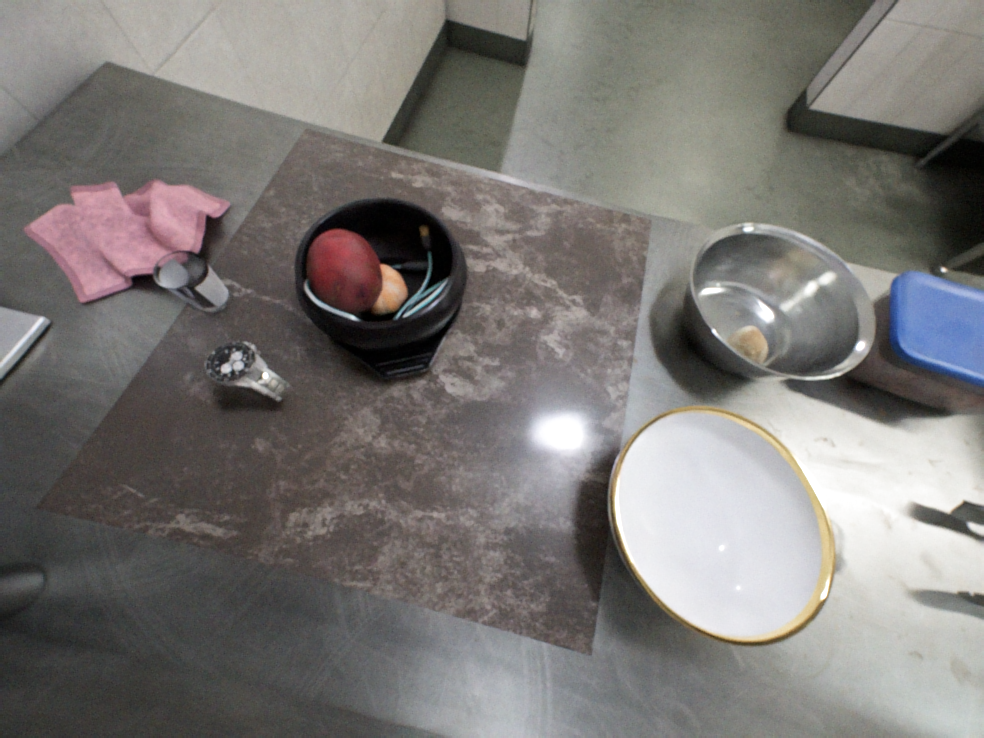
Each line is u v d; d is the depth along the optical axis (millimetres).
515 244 534
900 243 1654
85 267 462
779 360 497
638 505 407
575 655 365
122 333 443
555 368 470
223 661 343
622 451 362
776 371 402
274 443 410
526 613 372
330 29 1063
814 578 344
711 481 422
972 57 1542
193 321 453
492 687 351
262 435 412
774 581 365
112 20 609
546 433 439
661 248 556
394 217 458
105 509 376
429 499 403
